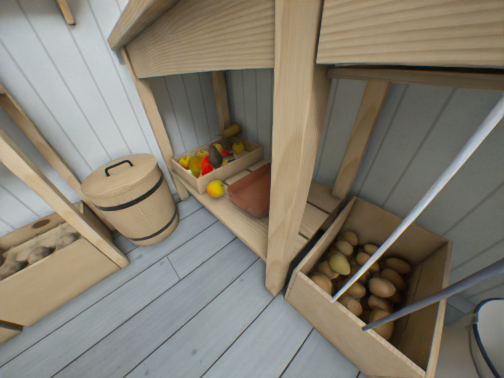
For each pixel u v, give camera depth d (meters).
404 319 0.396
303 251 0.699
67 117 0.579
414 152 0.440
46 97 0.518
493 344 0.350
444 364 0.321
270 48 0.175
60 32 0.472
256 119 0.860
